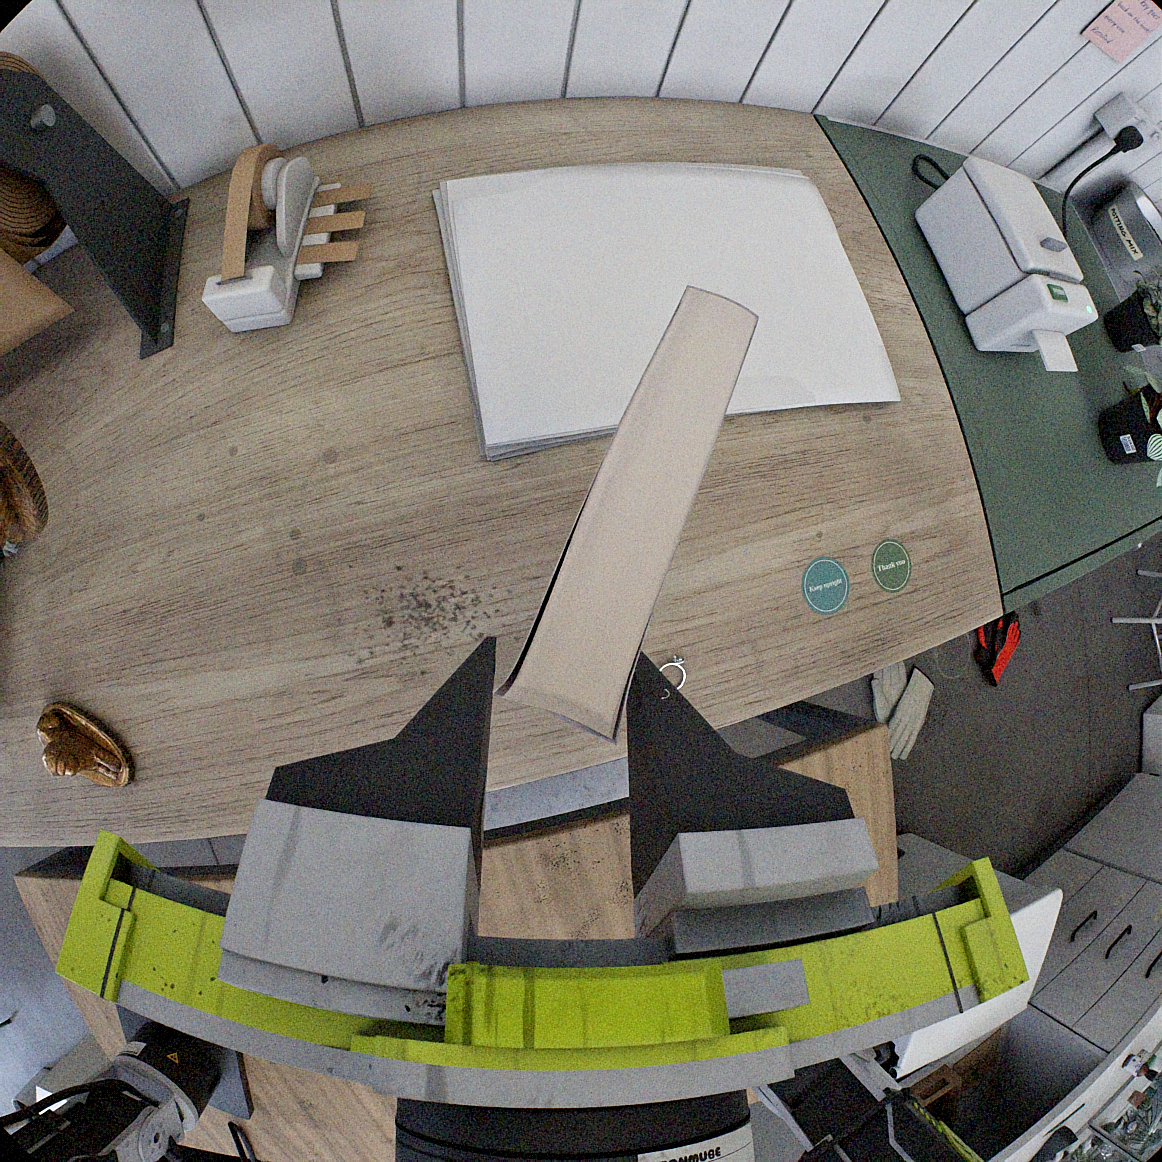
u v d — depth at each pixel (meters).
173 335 0.337
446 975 0.061
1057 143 0.423
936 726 1.407
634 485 0.132
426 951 0.064
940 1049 0.721
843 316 0.410
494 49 0.323
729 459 0.396
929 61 0.336
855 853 0.083
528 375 0.366
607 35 0.327
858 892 0.086
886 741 0.407
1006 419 0.450
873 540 0.411
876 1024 0.065
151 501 0.331
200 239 0.345
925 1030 0.716
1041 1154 0.422
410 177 0.376
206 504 0.338
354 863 0.072
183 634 0.330
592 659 0.121
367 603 0.353
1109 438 0.466
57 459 0.315
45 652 0.304
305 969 0.057
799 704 0.545
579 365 0.372
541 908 0.359
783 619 0.394
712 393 0.141
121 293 0.272
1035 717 1.482
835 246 0.417
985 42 0.282
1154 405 0.394
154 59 0.189
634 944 0.082
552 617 0.122
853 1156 0.156
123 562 0.324
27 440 0.308
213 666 0.332
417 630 0.357
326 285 0.361
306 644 0.345
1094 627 1.565
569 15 0.297
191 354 0.341
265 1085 0.303
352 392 0.360
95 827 0.301
